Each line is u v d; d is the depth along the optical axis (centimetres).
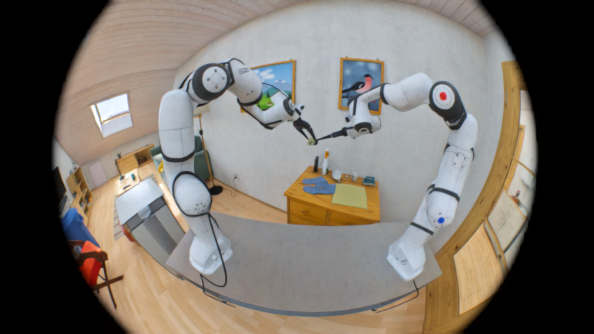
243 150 169.9
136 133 231.8
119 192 92.7
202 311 47.5
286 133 132.2
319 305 28.4
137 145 253.3
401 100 35.4
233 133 168.2
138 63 87.2
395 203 104.1
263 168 164.1
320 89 102.6
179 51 124.4
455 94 15.9
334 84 96.1
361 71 81.7
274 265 44.0
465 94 42.4
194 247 37.5
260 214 171.2
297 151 133.8
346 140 108.4
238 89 39.8
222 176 221.9
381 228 58.4
